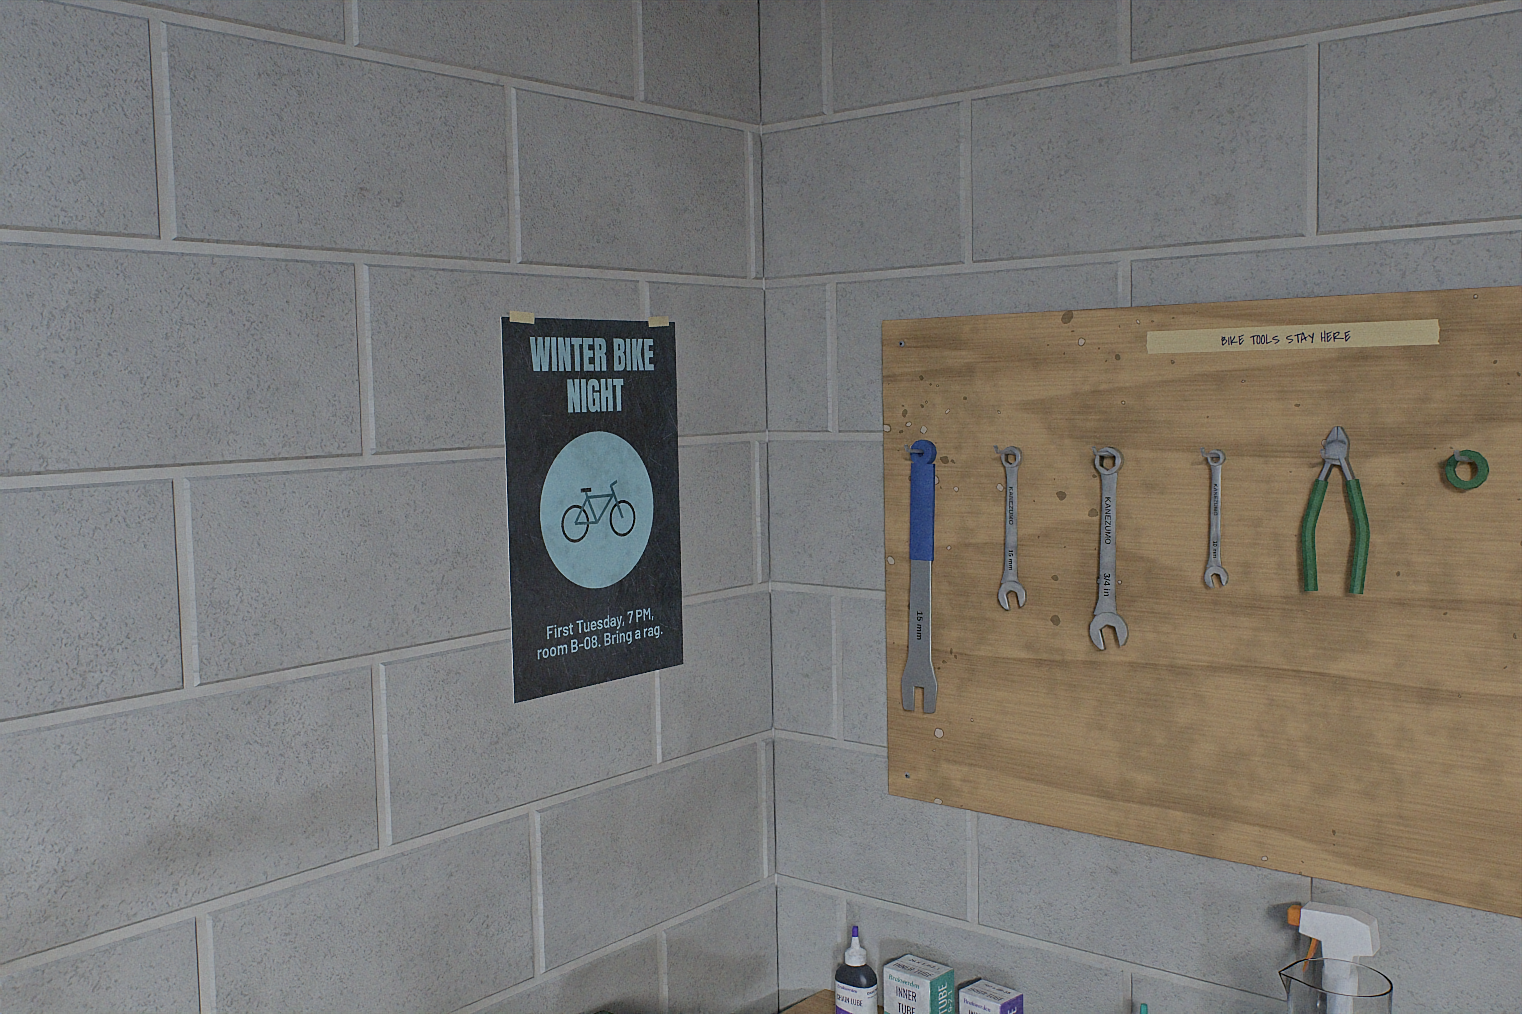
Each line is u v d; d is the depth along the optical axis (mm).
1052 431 1676
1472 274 1399
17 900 1225
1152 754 1626
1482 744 1407
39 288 1222
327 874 1463
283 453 1404
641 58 1761
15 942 1225
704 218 1855
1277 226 1513
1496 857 1406
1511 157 1370
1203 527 1569
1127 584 1631
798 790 1980
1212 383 1551
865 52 1823
